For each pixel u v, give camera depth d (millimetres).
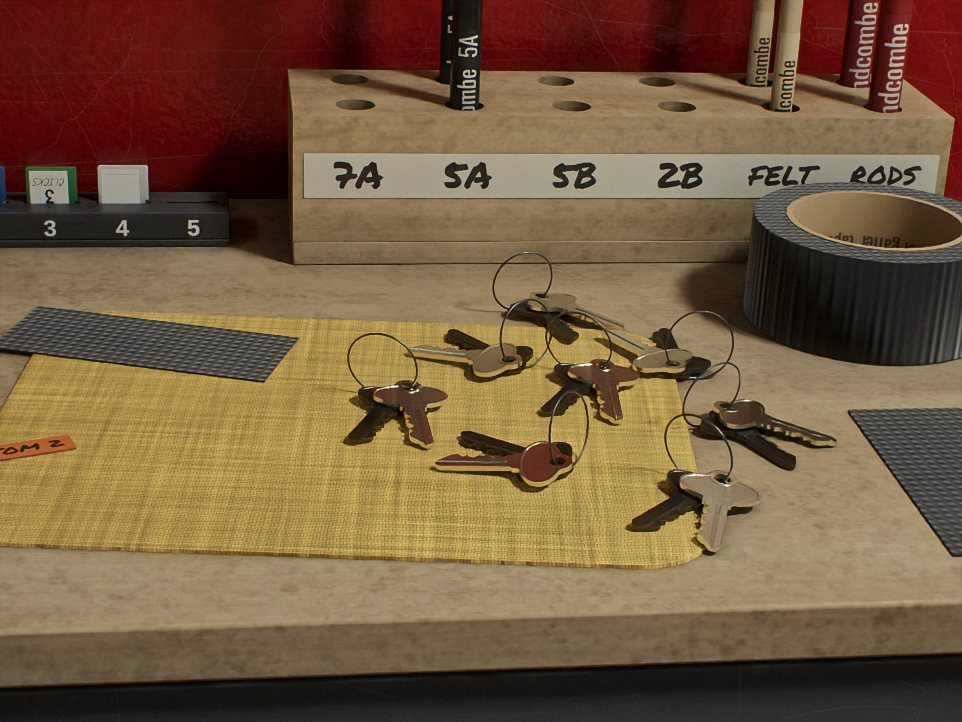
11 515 639
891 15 882
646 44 977
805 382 778
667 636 607
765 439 719
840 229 871
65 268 864
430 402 727
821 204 861
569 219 889
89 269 864
